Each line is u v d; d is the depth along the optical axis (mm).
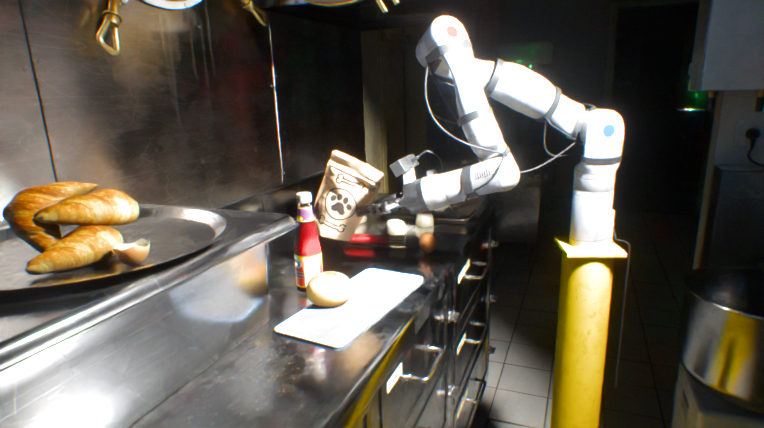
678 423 1719
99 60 976
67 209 638
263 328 908
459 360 1502
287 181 1630
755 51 1464
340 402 686
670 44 7185
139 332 643
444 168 3171
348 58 1977
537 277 3482
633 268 3592
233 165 1372
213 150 1294
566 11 4882
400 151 2980
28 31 849
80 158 953
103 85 987
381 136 2356
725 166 1704
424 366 1132
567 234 4441
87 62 952
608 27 4786
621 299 3090
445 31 1036
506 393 2190
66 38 911
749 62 1476
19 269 642
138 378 650
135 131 1065
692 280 1649
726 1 1459
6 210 641
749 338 1346
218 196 1324
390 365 837
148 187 1107
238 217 877
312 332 876
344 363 783
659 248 3997
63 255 616
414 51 2893
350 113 2031
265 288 903
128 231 805
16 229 637
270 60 1497
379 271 1157
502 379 2294
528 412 2059
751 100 1672
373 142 2277
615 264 3681
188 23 1183
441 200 1076
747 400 1382
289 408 676
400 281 1093
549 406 2093
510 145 3635
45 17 873
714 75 1515
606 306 1237
